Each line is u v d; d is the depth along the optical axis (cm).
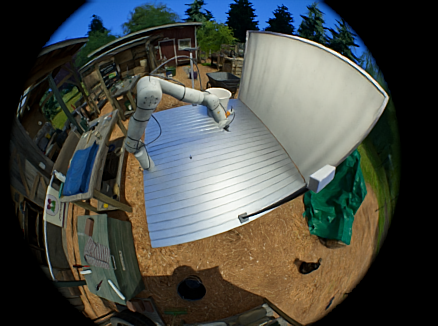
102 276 43.7
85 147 101.7
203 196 75.2
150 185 79.8
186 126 115.4
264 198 72.8
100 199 85.4
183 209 70.2
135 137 51.8
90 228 69.1
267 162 89.5
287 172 83.5
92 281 33.5
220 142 101.8
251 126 115.1
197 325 36.8
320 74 36.8
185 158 94.0
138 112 37.4
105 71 161.7
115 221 97.3
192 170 86.4
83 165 81.1
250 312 46.1
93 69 343.6
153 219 65.6
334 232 79.8
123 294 40.2
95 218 79.9
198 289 80.6
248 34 72.9
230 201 72.9
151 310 46.8
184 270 100.1
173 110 133.3
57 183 110.3
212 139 103.9
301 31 458.1
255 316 38.2
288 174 82.5
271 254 105.6
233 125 115.3
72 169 76.4
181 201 73.2
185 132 109.6
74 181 71.1
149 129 115.2
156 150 97.7
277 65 68.3
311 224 113.5
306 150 72.4
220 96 119.8
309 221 119.2
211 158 92.3
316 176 14.8
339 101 32.3
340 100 31.3
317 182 14.0
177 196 75.1
